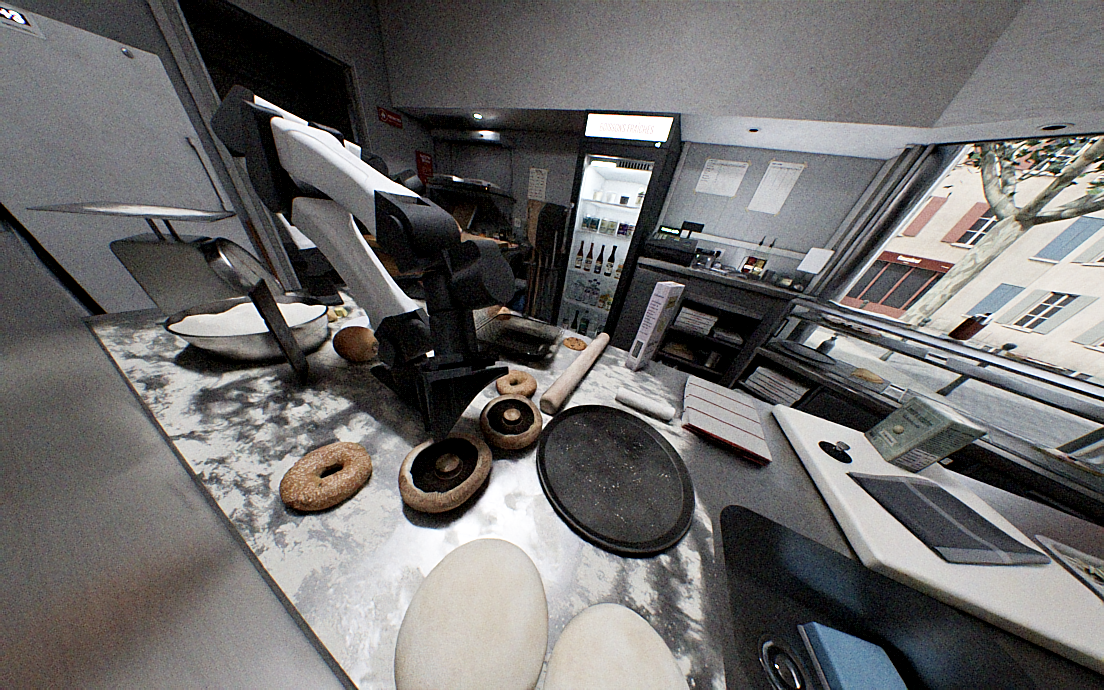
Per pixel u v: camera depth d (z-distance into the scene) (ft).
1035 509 1.479
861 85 3.471
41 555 0.236
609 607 0.718
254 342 1.320
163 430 0.980
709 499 1.161
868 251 4.645
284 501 0.808
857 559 1.023
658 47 4.233
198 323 1.213
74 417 0.498
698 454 1.405
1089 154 11.885
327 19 5.429
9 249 1.226
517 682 0.556
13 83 2.437
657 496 1.124
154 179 3.335
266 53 8.818
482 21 5.214
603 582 0.816
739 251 6.132
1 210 3.439
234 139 1.539
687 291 5.606
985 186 15.558
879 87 3.409
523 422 1.271
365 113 6.691
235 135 1.534
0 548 0.211
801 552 1.119
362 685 0.563
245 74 8.514
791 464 1.461
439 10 5.480
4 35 2.329
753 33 3.703
